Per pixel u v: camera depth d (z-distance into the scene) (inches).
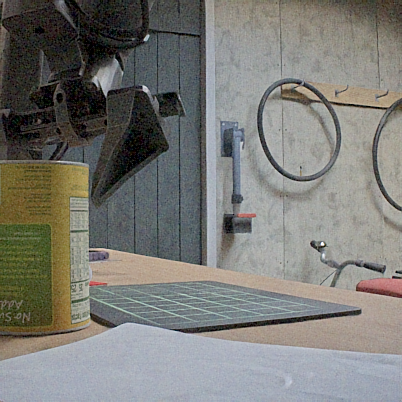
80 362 11.31
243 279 26.94
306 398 9.01
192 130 110.75
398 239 127.06
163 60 108.77
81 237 15.08
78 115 18.41
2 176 14.11
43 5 16.13
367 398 8.87
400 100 123.82
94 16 18.94
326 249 119.52
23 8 16.31
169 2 109.43
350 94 121.81
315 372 10.54
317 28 119.91
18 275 14.04
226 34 111.70
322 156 119.56
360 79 123.90
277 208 115.21
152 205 107.45
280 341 13.53
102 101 18.53
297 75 117.68
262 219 113.88
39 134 18.87
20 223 14.07
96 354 12.01
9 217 14.07
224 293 21.07
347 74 122.58
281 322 15.75
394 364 10.84
